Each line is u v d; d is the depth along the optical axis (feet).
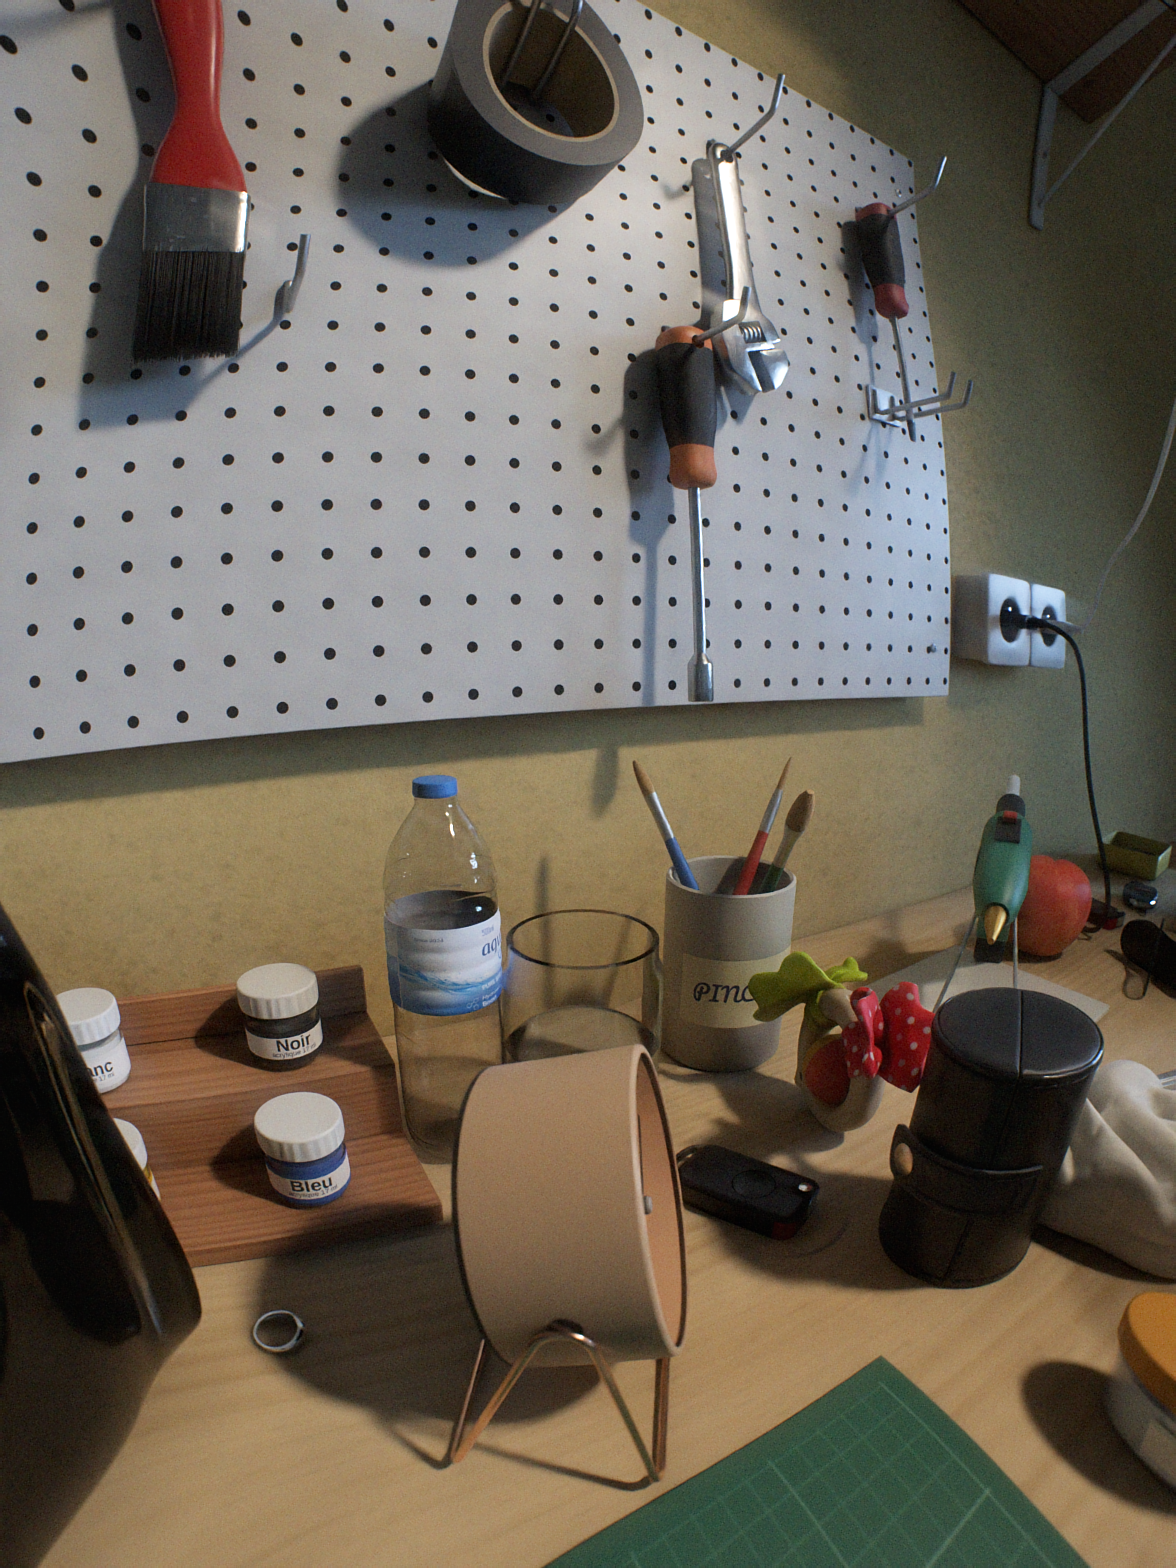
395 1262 0.884
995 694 2.159
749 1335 0.740
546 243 1.216
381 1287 0.835
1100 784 2.661
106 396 0.974
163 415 1.026
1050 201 1.948
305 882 1.375
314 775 1.344
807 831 1.885
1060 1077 0.664
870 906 2.060
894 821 2.033
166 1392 0.621
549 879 1.592
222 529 1.117
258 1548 0.490
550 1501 0.535
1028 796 2.364
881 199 1.530
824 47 1.445
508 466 1.296
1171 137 2.186
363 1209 0.937
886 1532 0.486
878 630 1.760
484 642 1.349
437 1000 1.017
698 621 1.413
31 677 1.027
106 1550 0.488
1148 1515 0.499
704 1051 1.339
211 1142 0.998
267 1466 0.556
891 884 2.083
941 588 1.844
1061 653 2.109
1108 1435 0.550
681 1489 0.534
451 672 1.335
